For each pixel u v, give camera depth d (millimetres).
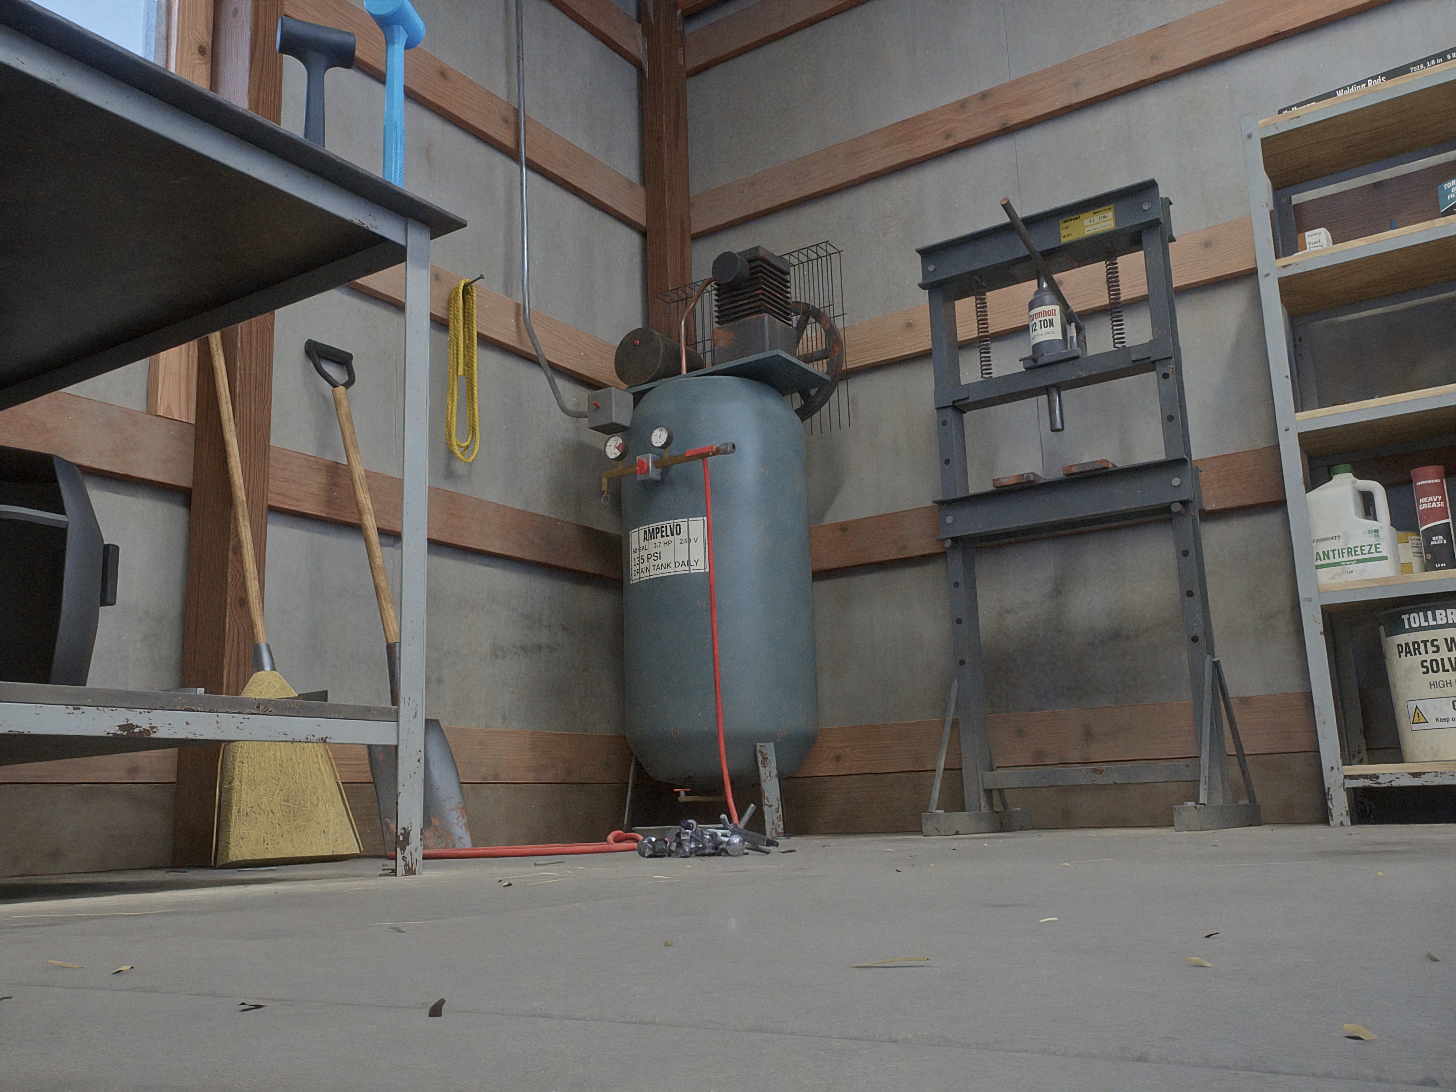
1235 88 3444
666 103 4355
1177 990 374
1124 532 3425
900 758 3643
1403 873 925
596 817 3660
